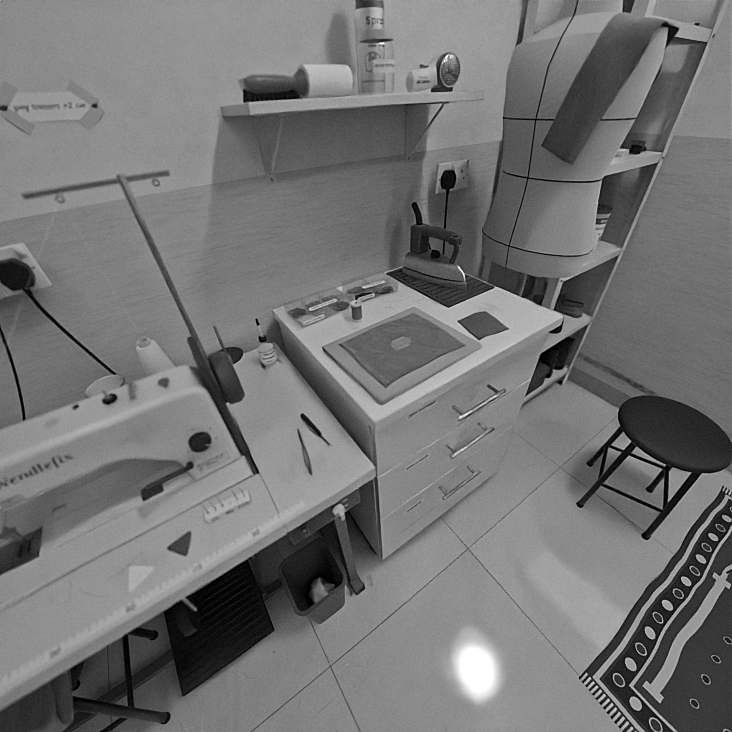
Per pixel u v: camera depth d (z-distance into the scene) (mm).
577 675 927
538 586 1110
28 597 489
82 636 449
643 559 1152
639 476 1404
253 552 558
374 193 980
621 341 1570
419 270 1026
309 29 688
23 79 510
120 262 715
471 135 1067
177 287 808
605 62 640
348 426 802
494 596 1095
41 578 508
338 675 958
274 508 590
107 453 499
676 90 1085
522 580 1127
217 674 969
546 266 929
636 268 1400
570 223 851
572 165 780
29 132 542
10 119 523
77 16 507
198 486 627
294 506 591
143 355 637
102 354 788
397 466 801
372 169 937
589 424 1638
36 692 594
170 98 624
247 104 546
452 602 1088
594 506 1314
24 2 471
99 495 620
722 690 873
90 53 536
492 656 973
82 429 466
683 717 841
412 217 1105
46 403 771
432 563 1185
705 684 886
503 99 1063
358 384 689
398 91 862
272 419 757
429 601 1094
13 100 514
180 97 631
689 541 1184
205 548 540
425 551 1218
